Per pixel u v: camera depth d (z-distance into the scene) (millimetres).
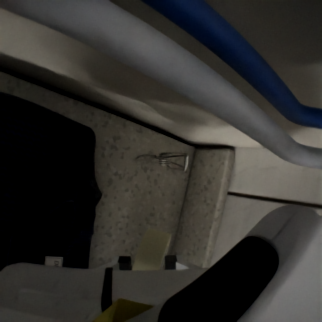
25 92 216
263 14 86
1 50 165
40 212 187
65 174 204
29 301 109
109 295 101
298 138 226
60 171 200
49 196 191
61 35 137
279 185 273
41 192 188
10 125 172
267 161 293
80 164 216
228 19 97
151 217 321
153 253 182
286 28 90
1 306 94
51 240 197
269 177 286
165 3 58
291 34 92
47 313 98
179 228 346
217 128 267
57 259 195
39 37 141
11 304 99
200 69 60
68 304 113
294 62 112
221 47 73
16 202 176
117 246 290
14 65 195
